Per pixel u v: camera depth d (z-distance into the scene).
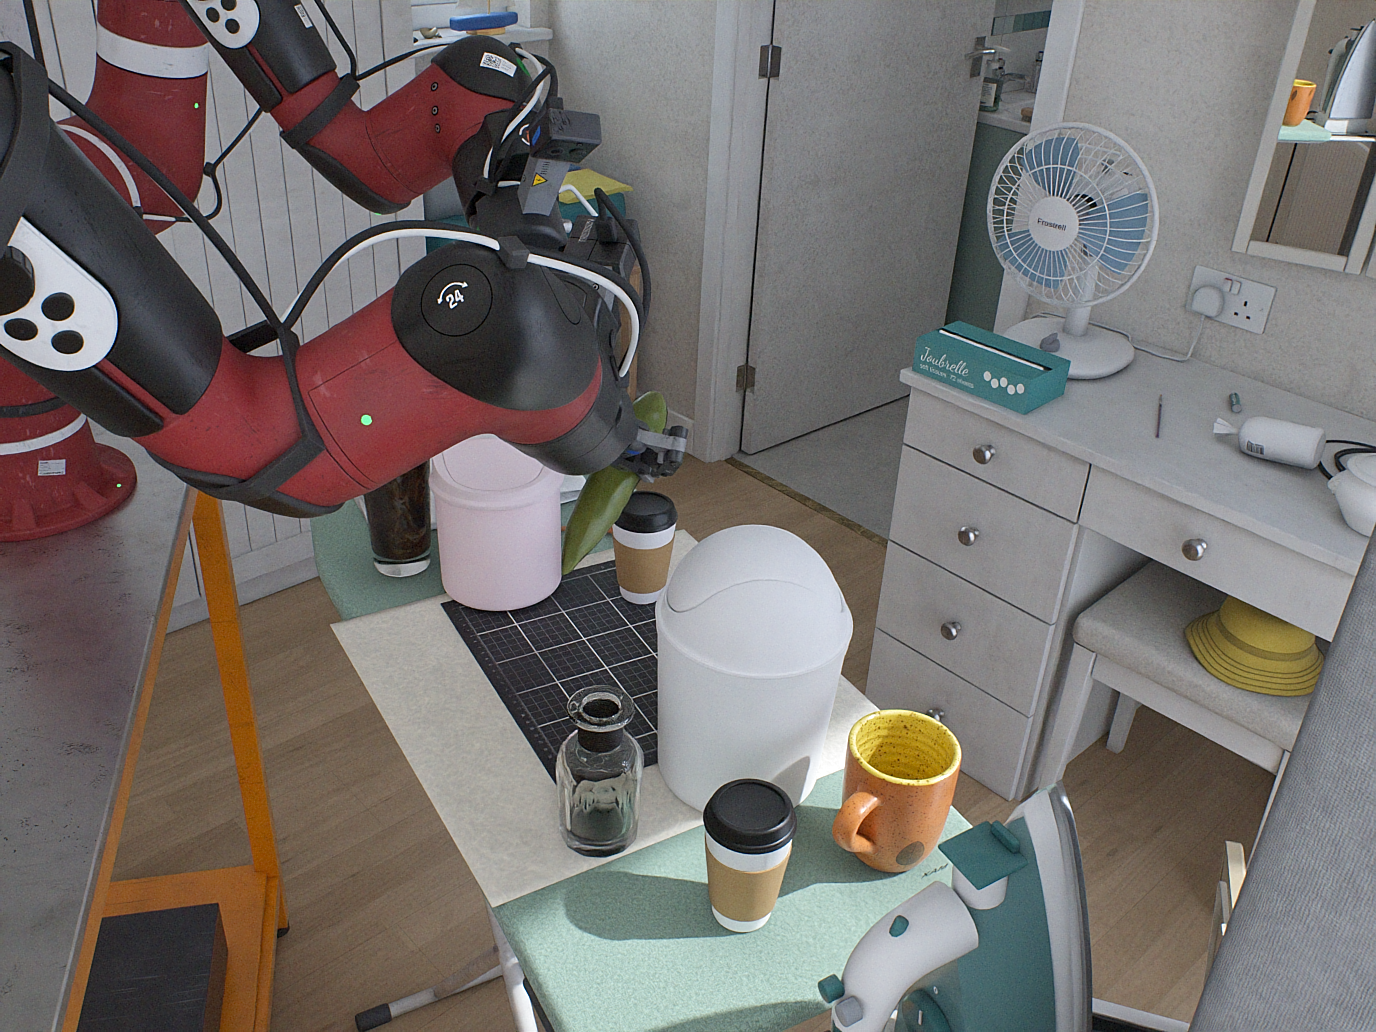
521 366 0.631
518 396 0.644
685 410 3.452
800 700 0.951
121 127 1.245
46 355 0.527
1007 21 3.702
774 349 3.357
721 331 3.249
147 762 2.330
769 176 3.090
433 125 1.067
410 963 1.968
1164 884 2.182
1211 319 2.258
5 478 1.276
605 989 0.871
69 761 1.005
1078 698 2.153
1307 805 0.404
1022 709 2.242
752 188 3.112
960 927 0.686
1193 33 2.123
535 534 1.215
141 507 1.344
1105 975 2.008
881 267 3.512
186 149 1.306
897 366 3.760
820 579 0.950
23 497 1.289
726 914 0.906
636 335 0.739
